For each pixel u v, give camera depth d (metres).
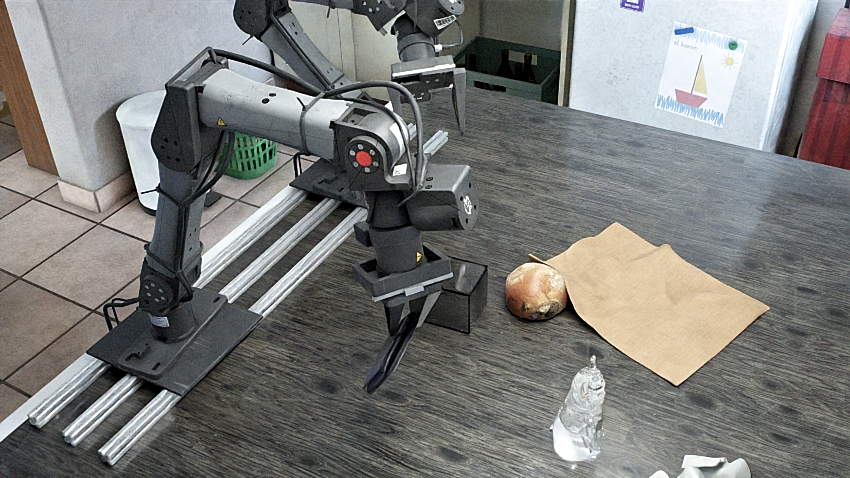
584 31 2.620
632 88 2.640
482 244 1.513
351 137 0.940
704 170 1.686
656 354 1.276
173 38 3.112
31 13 2.637
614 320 1.330
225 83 0.991
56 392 1.226
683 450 1.138
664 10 2.460
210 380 1.266
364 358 1.295
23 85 3.038
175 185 1.085
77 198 3.050
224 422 1.200
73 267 2.787
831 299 1.370
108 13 2.826
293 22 1.547
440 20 1.380
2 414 2.280
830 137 2.722
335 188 1.603
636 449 1.142
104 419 1.207
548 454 1.140
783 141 3.068
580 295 1.356
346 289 1.425
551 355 1.288
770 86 2.421
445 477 1.115
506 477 1.112
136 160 2.887
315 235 1.549
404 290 1.011
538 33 3.412
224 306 1.355
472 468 1.125
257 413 1.212
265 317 1.375
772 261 1.452
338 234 1.514
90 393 1.251
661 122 2.651
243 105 0.976
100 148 2.959
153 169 2.885
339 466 1.134
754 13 2.337
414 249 1.010
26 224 2.991
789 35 2.364
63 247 2.879
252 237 1.524
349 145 0.935
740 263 1.450
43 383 2.369
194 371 1.245
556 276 1.350
